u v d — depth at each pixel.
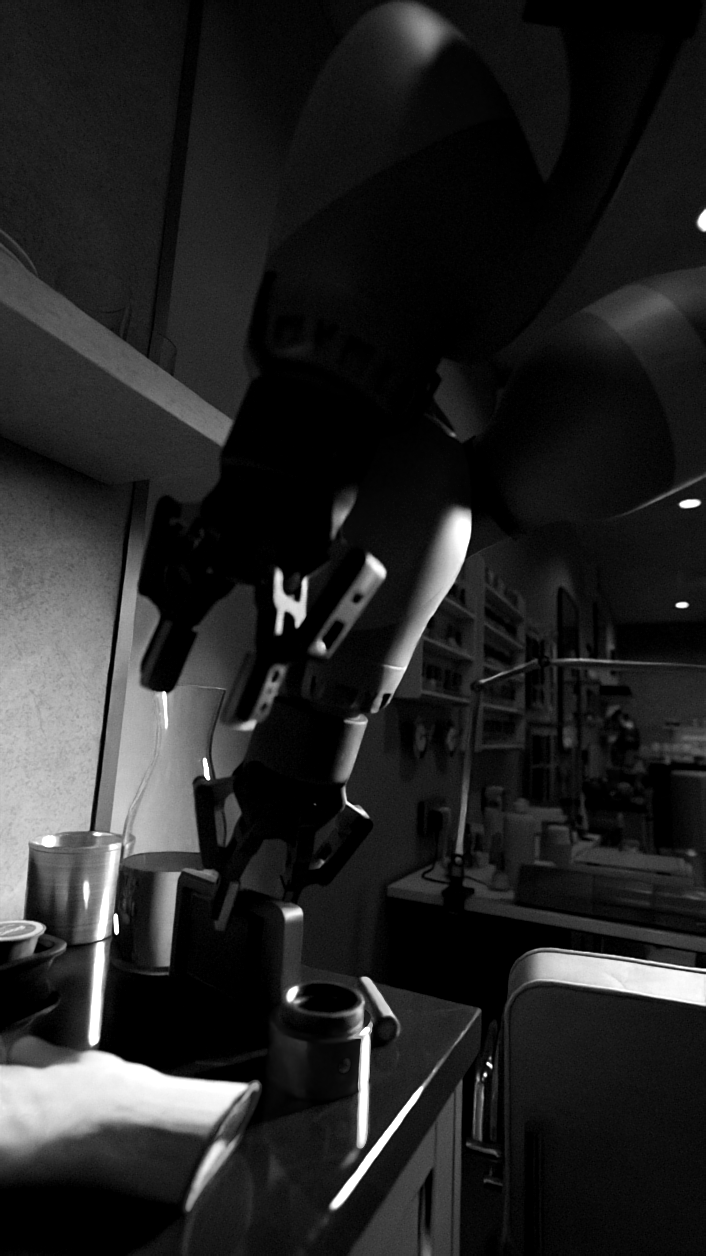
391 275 0.301
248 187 1.055
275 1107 0.344
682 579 5.884
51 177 0.711
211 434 0.627
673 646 7.699
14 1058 0.362
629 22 0.265
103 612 0.756
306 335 0.301
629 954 3.052
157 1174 0.264
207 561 0.329
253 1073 0.376
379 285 0.300
